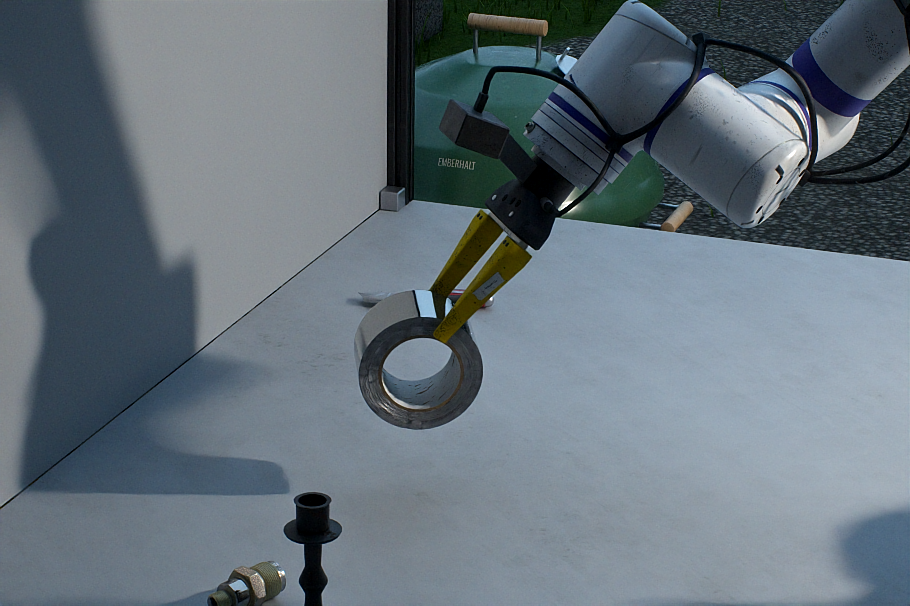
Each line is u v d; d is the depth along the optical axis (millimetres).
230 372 2477
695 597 1993
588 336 2599
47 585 1995
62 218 2186
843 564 2059
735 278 2798
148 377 2418
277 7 2620
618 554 2071
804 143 2038
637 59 2056
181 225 2448
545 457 2274
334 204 2879
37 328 2167
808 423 2368
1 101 2045
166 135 2382
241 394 2418
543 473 2238
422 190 3170
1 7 2023
